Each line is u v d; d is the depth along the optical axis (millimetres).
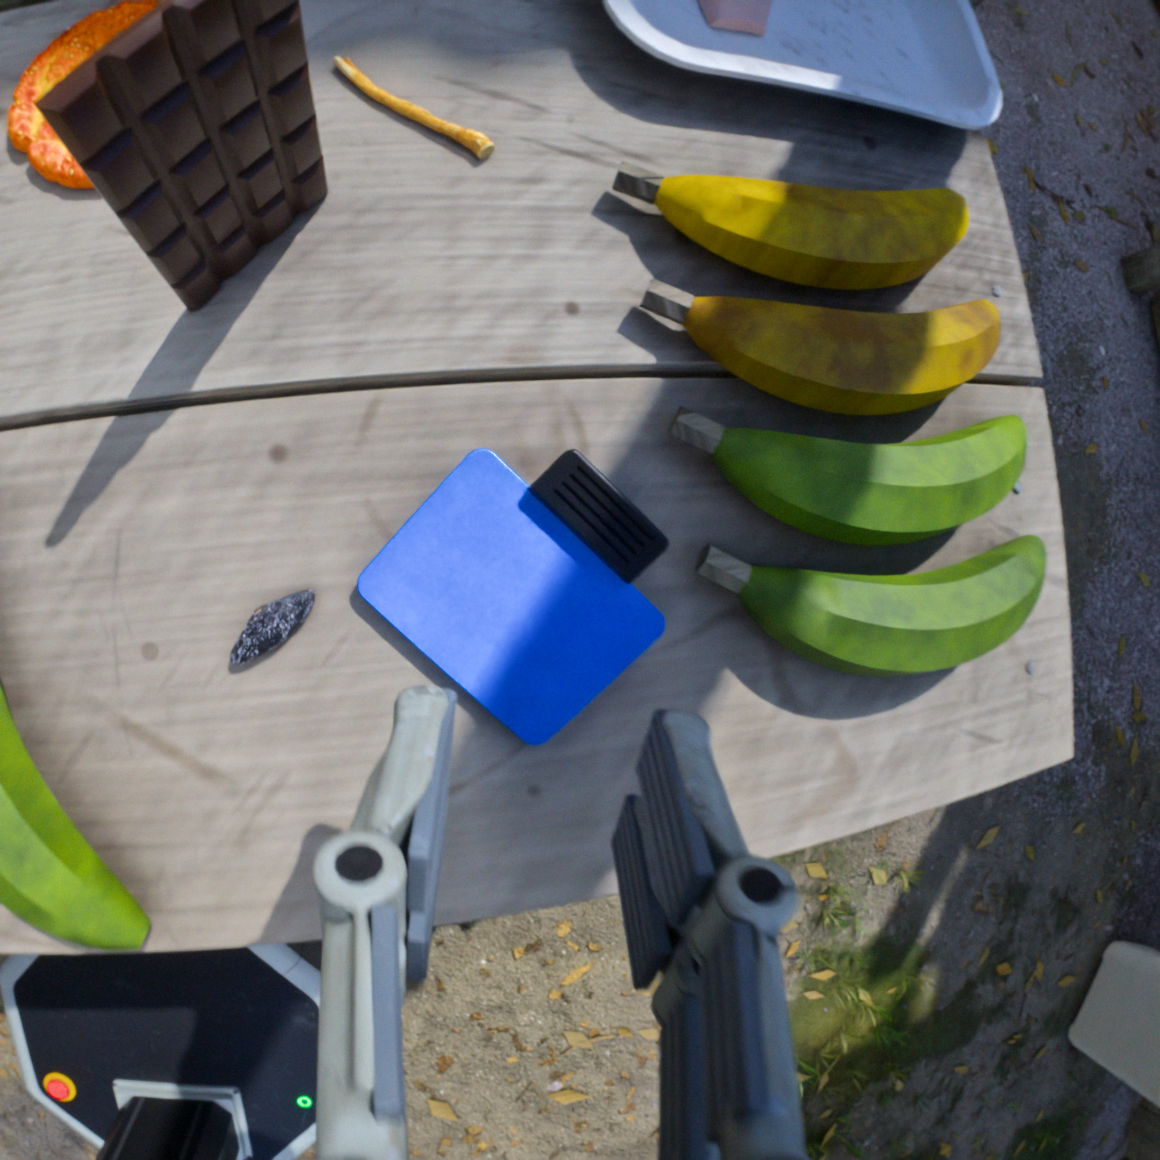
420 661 236
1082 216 1450
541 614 224
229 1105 705
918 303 289
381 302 236
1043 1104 1384
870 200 243
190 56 126
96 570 210
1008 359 302
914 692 282
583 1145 1090
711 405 262
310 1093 748
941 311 254
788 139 277
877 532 244
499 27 248
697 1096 105
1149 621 1458
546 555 220
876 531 243
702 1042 104
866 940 1233
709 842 126
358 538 232
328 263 231
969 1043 1305
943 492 241
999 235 305
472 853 238
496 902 239
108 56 107
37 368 206
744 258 249
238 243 207
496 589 223
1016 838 1331
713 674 260
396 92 238
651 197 245
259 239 221
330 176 232
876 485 234
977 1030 1310
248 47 138
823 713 271
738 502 264
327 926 102
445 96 242
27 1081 658
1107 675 1410
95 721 209
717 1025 100
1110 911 1425
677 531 258
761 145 273
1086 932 1401
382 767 129
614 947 1113
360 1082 76
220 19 121
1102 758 1406
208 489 220
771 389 251
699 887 120
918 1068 1271
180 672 217
